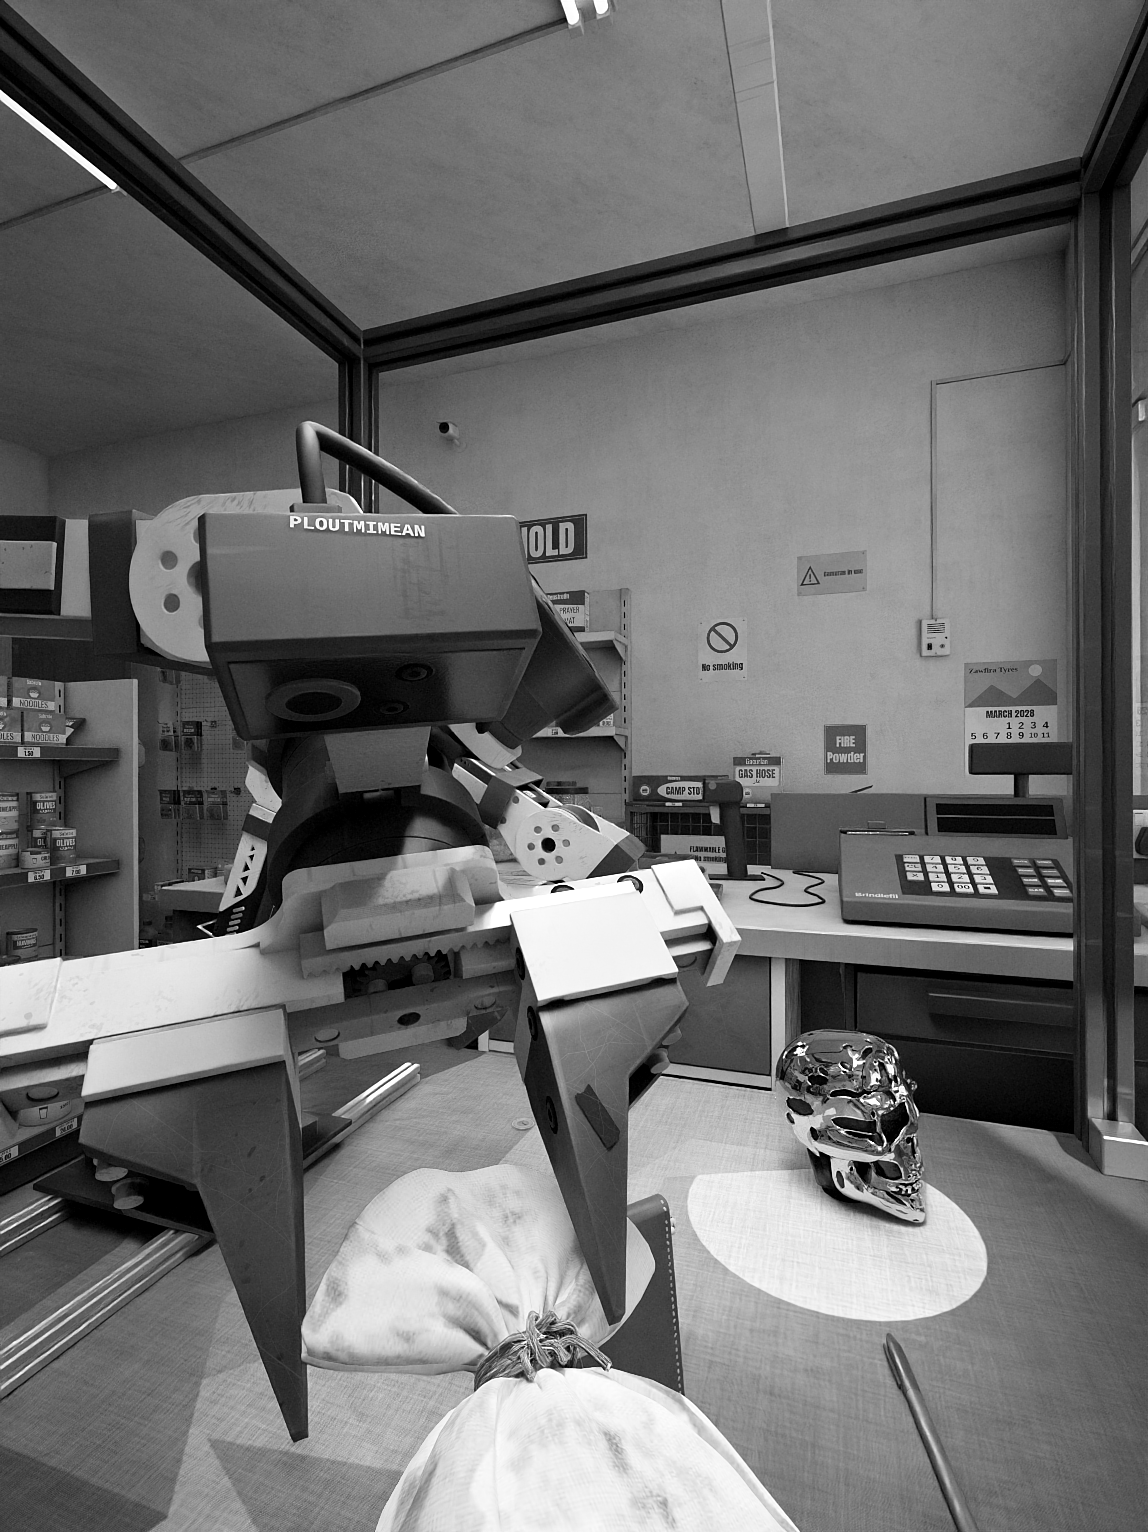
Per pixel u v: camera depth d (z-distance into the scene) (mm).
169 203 719
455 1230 153
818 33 1863
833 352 2909
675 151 2219
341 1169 691
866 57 1927
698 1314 506
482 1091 856
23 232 2543
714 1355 471
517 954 187
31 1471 395
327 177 2311
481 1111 806
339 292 2871
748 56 614
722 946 208
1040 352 2674
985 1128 764
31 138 2164
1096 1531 362
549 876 560
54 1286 536
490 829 1742
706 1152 719
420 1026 209
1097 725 710
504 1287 146
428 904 178
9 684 2101
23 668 4120
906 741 2824
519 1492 105
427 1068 922
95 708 2369
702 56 1922
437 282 2814
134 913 2317
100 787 2362
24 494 4237
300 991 180
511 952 197
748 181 745
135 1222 612
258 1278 133
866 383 2869
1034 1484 386
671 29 1851
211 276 2774
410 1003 186
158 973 178
